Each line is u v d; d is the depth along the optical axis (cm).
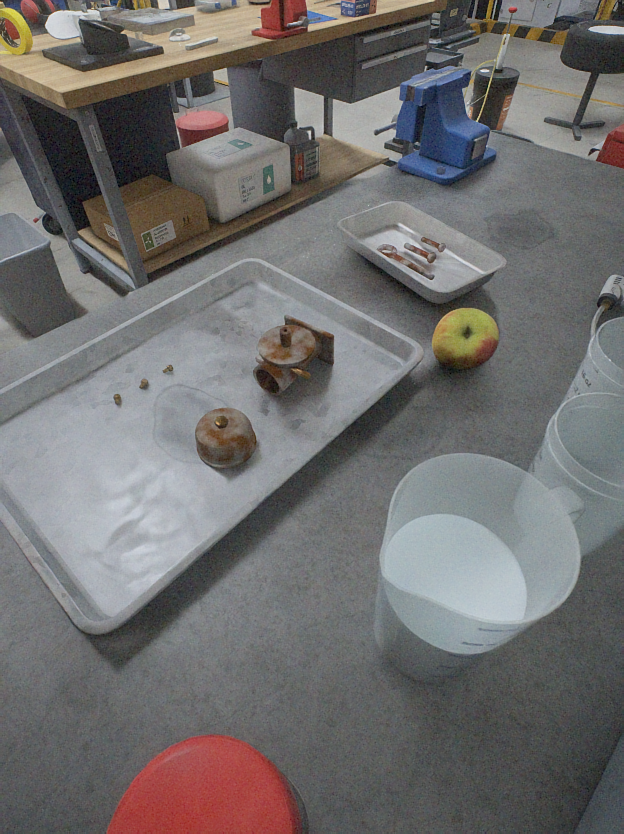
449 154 91.1
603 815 27.9
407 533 32.3
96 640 37.7
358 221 74.9
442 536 32.1
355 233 75.6
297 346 52.3
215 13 199.9
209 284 65.3
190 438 50.5
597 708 34.1
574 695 34.7
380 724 33.7
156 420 52.2
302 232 79.2
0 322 209.8
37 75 143.0
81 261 229.0
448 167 91.8
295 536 43.3
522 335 61.2
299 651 36.9
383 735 33.3
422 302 66.1
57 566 40.4
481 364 57.8
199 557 39.3
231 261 73.7
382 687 35.2
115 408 53.5
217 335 61.6
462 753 32.5
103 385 55.9
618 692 34.8
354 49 200.1
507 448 49.5
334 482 47.0
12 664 36.6
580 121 344.2
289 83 233.6
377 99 401.0
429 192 88.1
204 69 156.0
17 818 30.7
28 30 155.5
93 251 213.5
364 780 31.7
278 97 274.2
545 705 34.3
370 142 339.1
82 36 147.5
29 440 50.7
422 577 30.3
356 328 60.7
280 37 168.9
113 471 47.9
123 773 32.1
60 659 36.8
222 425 46.5
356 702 34.6
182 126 260.2
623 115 366.8
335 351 59.2
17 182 304.5
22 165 229.1
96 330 63.1
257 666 36.3
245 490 46.2
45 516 44.7
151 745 33.1
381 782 31.6
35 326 197.1
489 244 75.8
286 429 51.1
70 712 34.5
